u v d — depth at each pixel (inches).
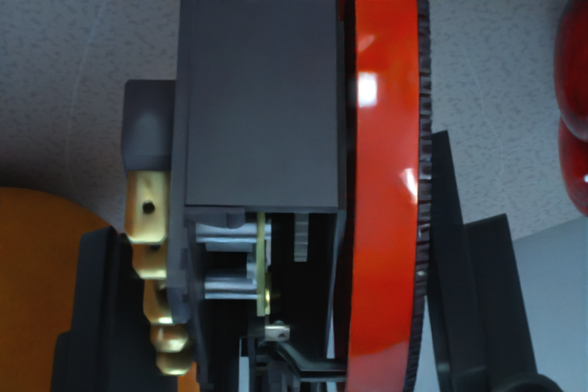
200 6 5.83
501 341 6.07
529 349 5.99
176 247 5.33
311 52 5.74
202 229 6.14
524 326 6.09
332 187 5.46
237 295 6.98
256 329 7.20
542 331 12.10
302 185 5.46
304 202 5.43
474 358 5.67
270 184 5.46
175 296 5.35
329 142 5.55
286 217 8.29
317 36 5.78
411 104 5.69
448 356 5.72
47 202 9.47
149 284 6.51
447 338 5.79
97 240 6.97
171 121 5.68
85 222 9.43
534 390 5.65
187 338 6.79
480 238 6.54
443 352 5.81
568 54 7.83
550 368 11.92
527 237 12.54
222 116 5.60
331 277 6.03
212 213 5.40
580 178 8.67
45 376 8.23
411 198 5.71
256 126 5.58
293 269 8.14
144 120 5.68
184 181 5.46
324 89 5.66
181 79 5.67
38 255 8.75
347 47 8.10
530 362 5.94
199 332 6.62
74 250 8.98
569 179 8.82
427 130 5.70
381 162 5.68
